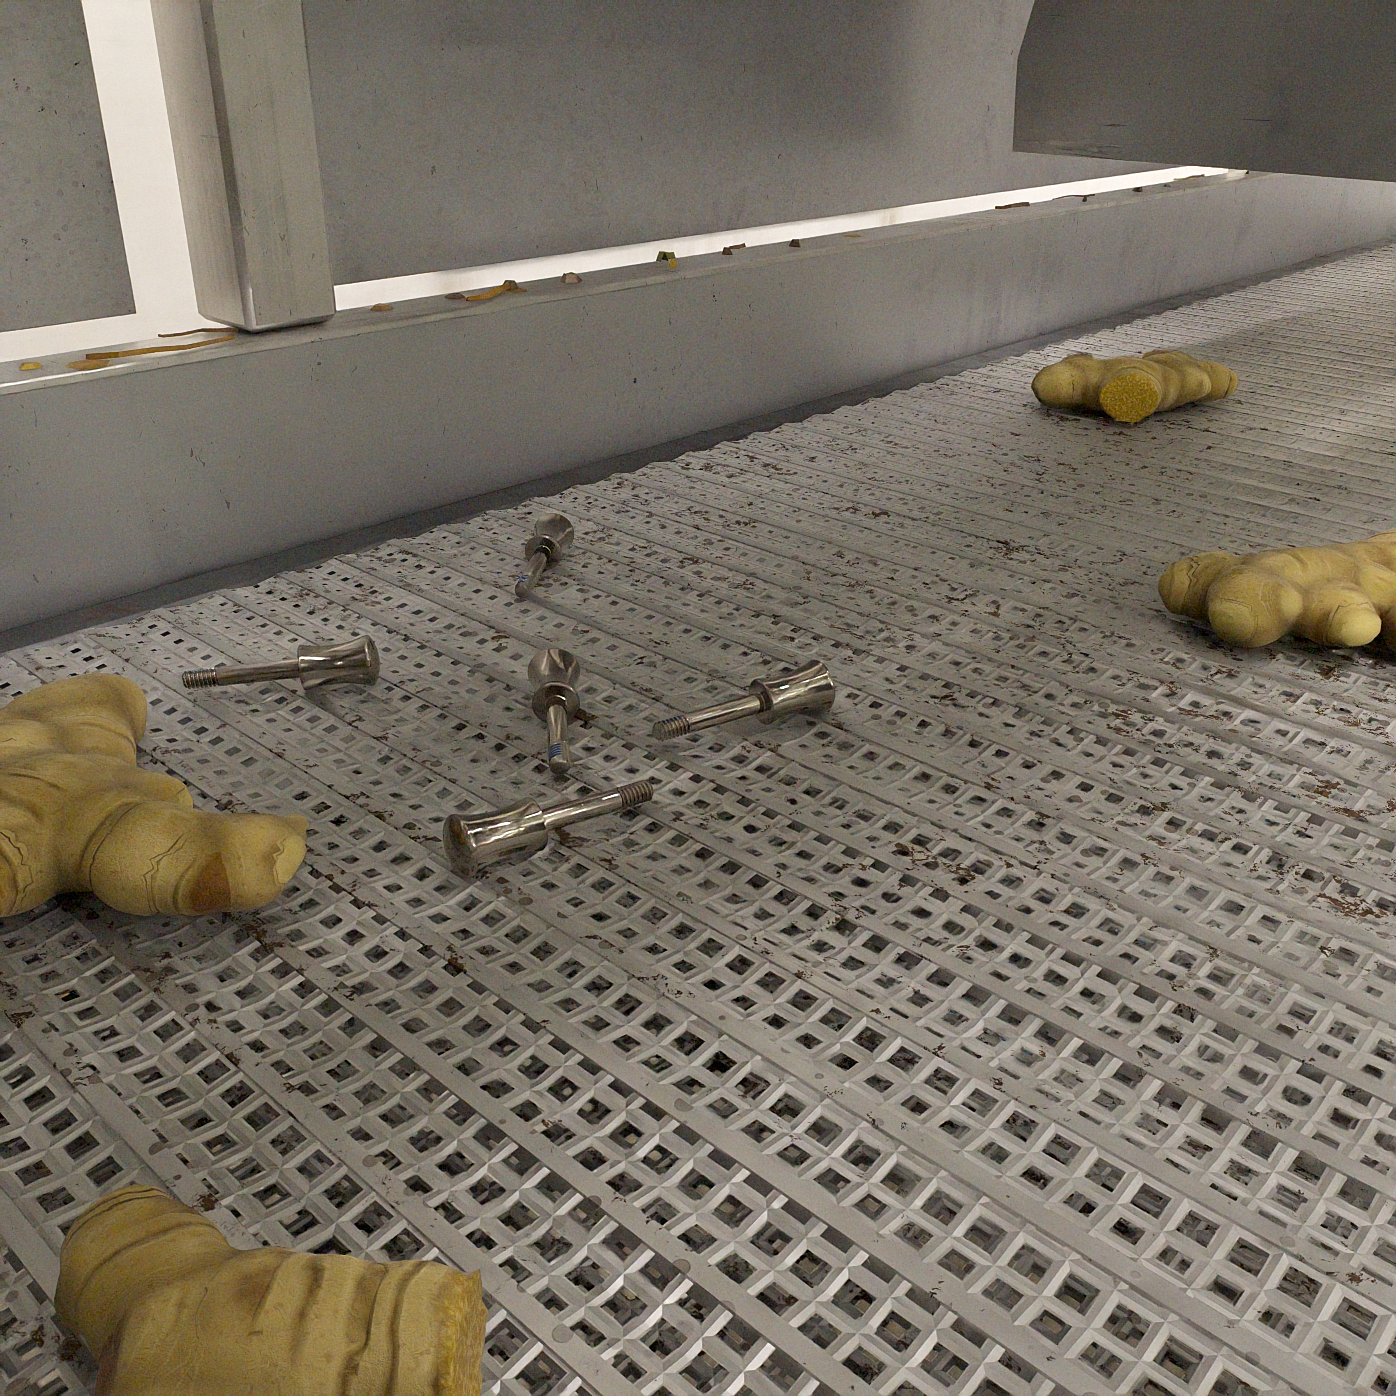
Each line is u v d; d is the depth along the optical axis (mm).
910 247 774
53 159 471
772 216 757
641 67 653
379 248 578
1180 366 721
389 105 560
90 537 470
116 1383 184
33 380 439
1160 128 741
